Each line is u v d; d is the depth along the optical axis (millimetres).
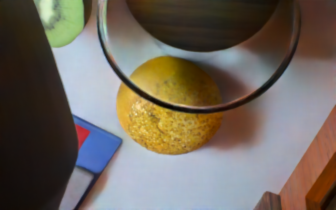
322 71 487
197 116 473
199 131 479
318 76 489
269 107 504
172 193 549
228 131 517
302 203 487
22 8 53
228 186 543
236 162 531
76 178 534
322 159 483
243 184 541
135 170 540
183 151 493
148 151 531
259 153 525
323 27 470
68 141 55
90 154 531
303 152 522
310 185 486
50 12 438
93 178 542
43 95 51
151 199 554
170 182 544
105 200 557
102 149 528
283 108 504
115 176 545
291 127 512
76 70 499
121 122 492
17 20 50
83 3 427
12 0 51
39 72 52
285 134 515
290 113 506
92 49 490
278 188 541
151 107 471
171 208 557
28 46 51
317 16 466
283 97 499
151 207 558
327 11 464
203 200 551
